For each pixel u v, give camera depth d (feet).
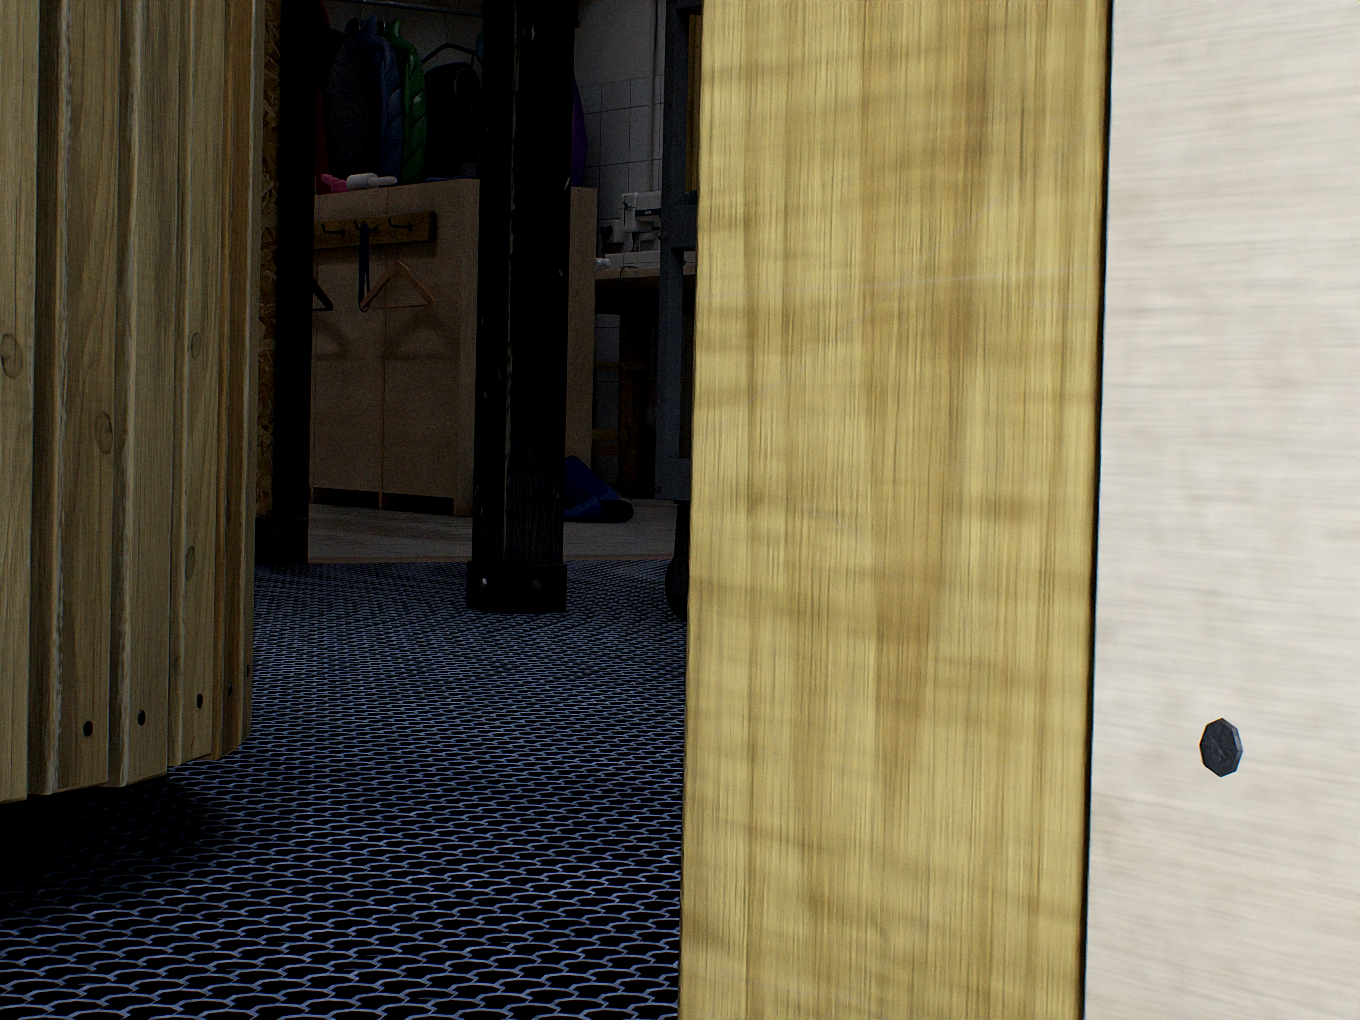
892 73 1.112
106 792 6.864
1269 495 0.897
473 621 12.633
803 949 1.160
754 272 1.190
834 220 1.143
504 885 5.642
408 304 25.280
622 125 33.725
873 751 1.121
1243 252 0.907
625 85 33.671
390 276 25.109
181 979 4.652
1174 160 0.933
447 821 6.577
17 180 4.869
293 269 16.758
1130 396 0.950
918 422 1.098
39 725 5.009
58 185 4.970
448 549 18.904
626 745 8.107
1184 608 0.929
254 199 5.923
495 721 8.620
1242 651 0.907
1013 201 1.051
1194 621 0.925
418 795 6.924
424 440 25.028
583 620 12.858
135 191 5.190
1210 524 0.919
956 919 1.078
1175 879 0.932
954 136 1.080
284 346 16.746
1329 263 0.876
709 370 1.218
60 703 5.020
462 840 6.225
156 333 5.284
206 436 5.538
